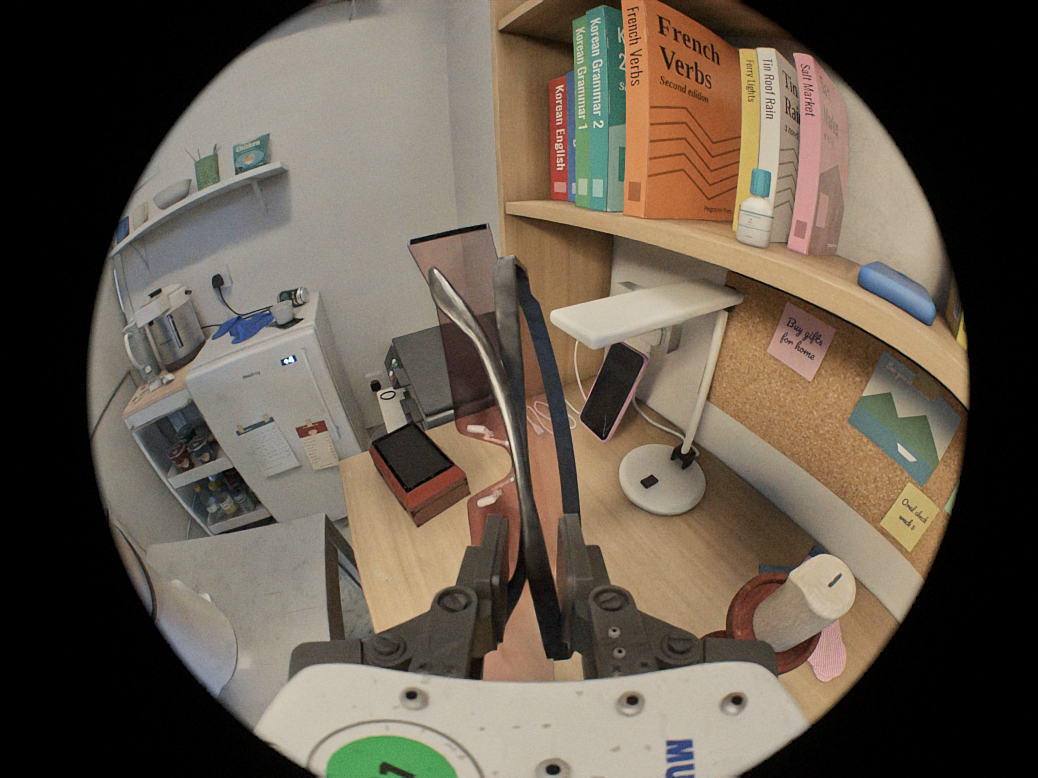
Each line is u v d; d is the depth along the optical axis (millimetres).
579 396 713
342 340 1356
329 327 1239
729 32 212
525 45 340
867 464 285
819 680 202
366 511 479
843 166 195
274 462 946
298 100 761
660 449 550
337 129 910
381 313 1393
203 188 664
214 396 748
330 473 1096
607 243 607
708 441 566
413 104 992
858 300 135
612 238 607
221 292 966
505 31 313
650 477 495
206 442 894
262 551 390
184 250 791
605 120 278
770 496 462
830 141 163
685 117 253
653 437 602
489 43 679
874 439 271
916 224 154
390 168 1098
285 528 431
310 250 1102
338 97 837
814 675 212
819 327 317
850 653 209
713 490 490
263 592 335
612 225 305
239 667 229
